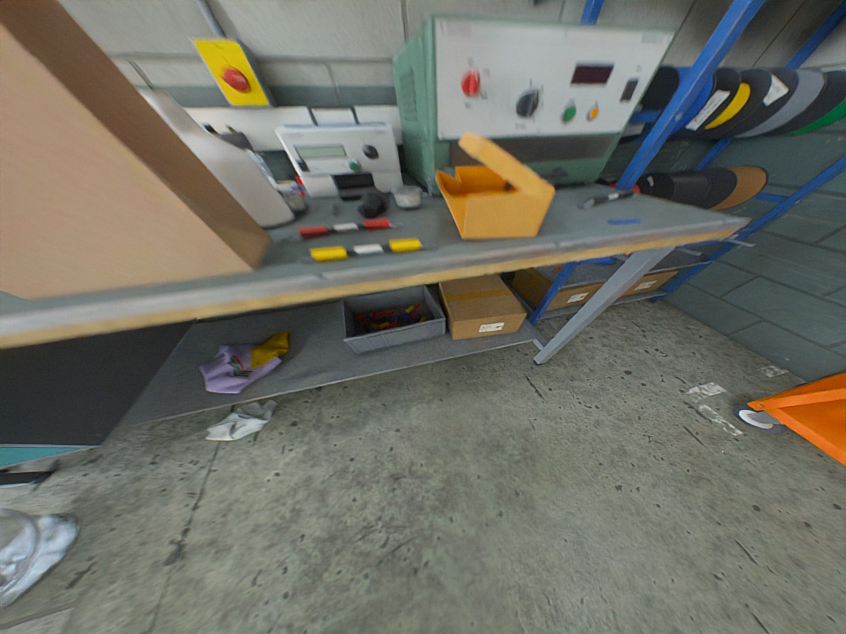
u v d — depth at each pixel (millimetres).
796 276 914
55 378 549
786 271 934
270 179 494
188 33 460
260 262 291
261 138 587
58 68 159
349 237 349
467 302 937
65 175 169
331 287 270
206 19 444
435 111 377
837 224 801
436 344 971
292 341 1001
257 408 912
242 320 1116
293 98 571
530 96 378
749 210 978
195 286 250
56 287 233
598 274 1003
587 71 380
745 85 584
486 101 381
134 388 692
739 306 1093
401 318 1094
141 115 198
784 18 674
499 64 347
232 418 888
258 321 1108
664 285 1370
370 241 336
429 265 277
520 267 327
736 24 359
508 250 302
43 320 215
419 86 396
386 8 492
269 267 280
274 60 514
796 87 570
